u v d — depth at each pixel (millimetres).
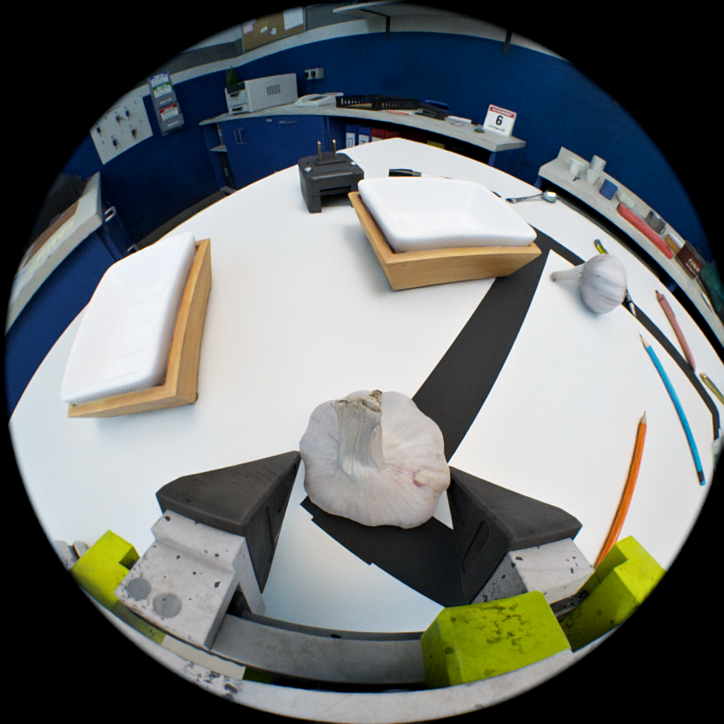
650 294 213
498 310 168
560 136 613
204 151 1595
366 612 83
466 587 58
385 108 758
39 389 118
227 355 145
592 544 90
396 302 167
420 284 168
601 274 142
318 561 95
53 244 227
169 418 123
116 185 1127
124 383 82
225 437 121
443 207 187
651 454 113
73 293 305
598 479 109
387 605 85
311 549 97
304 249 193
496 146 563
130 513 92
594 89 323
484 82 618
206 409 128
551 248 220
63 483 87
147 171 1291
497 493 74
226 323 156
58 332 302
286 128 992
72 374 84
